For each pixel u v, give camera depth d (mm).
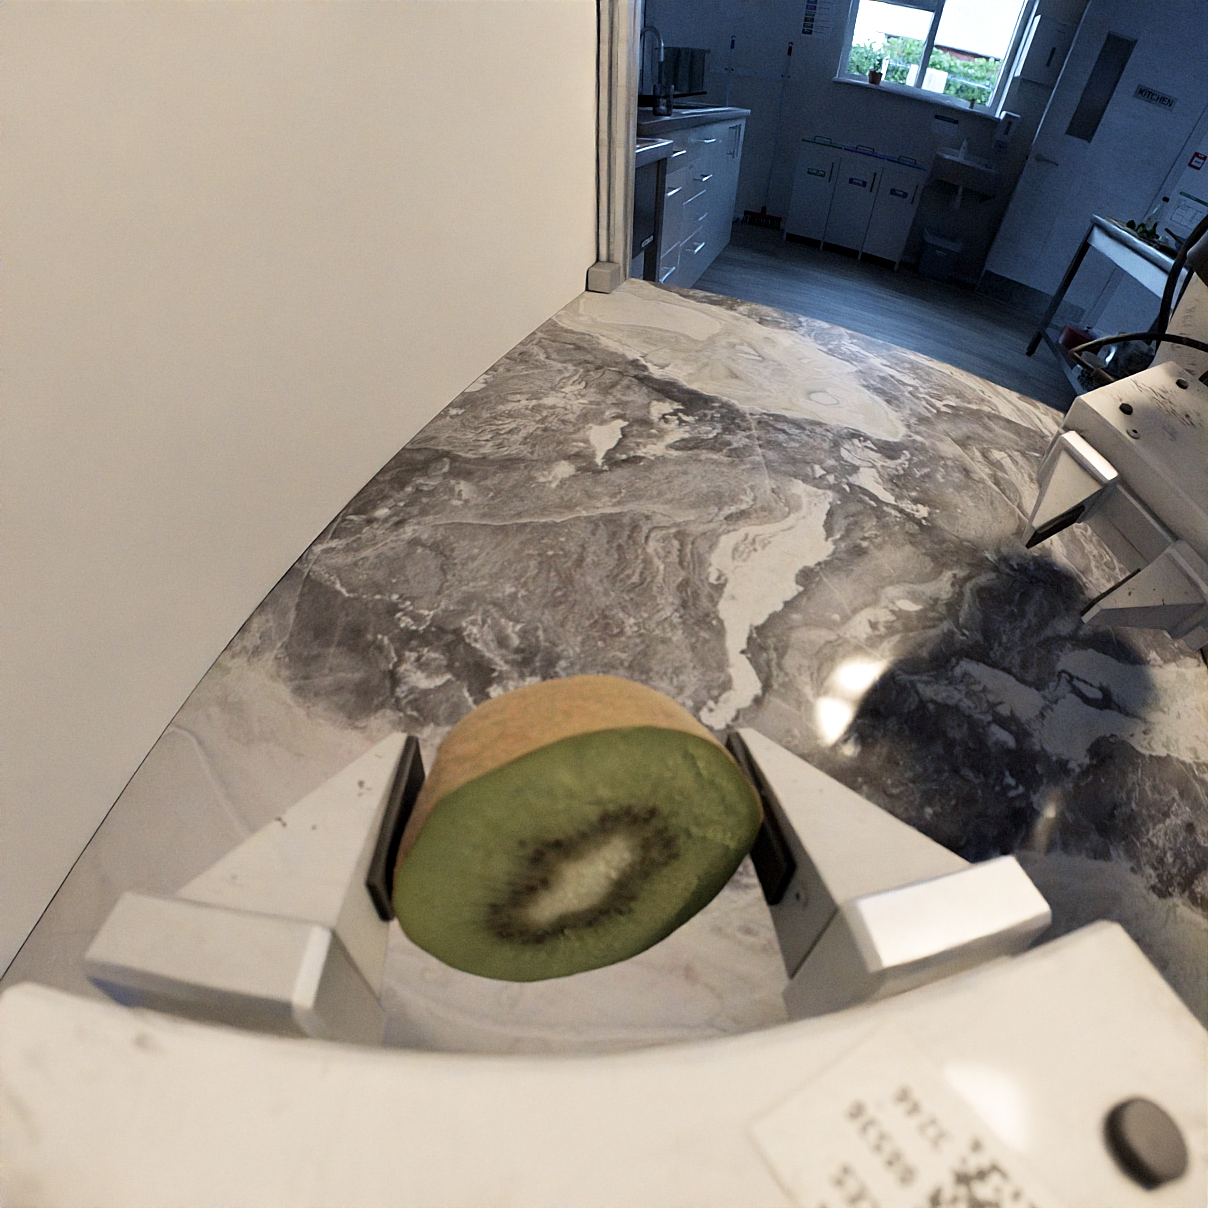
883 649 258
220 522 226
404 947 175
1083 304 2538
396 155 225
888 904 51
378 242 247
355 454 307
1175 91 1430
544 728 63
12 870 143
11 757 141
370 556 291
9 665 136
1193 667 247
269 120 154
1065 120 1808
